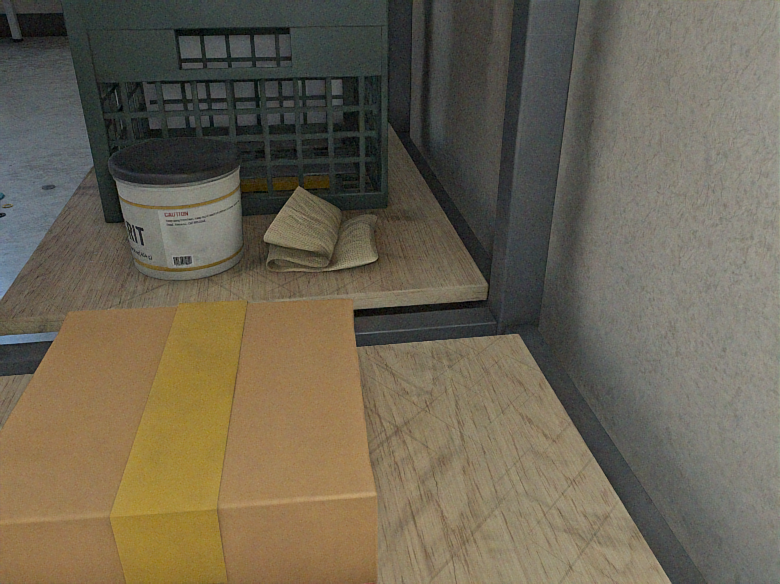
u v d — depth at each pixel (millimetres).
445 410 500
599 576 375
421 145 1282
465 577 374
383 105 786
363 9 734
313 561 348
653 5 475
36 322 615
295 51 744
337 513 335
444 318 652
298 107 773
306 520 334
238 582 348
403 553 387
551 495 427
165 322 470
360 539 345
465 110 967
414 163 1063
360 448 360
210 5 708
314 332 460
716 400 435
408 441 470
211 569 340
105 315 478
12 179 1486
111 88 850
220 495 330
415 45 1272
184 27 714
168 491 332
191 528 326
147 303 634
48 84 2317
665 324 488
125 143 761
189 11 708
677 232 465
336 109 781
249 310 485
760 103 377
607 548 392
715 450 440
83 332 458
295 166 954
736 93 396
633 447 548
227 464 349
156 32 713
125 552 329
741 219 399
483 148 894
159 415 382
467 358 560
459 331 645
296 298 647
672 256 473
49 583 334
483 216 916
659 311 495
